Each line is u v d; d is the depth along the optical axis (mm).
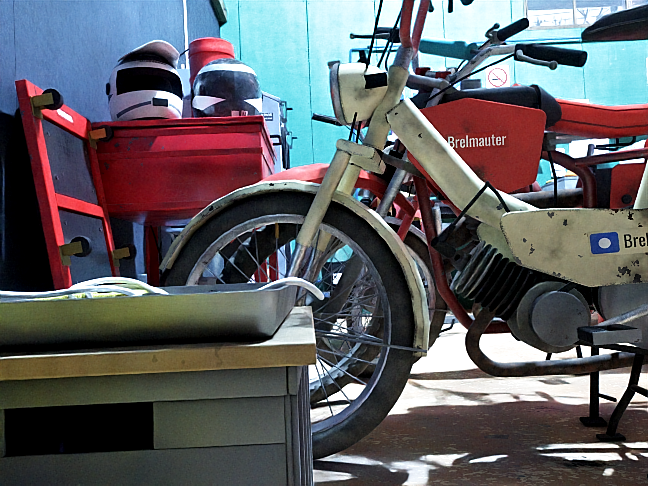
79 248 1562
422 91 1619
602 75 5537
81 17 2176
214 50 2780
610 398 1463
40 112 1609
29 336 430
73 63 2082
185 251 1333
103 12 2412
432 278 2228
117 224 2459
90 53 2247
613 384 1924
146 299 428
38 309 428
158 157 2024
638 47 5550
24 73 1725
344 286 1594
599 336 982
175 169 2026
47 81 1871
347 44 5543
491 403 1727
